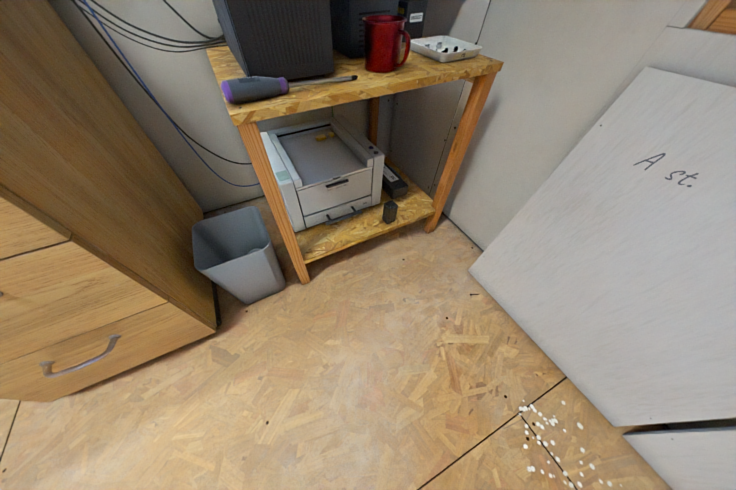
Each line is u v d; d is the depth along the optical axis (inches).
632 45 16.90
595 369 23.64
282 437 23.27
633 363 20.94
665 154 16.60
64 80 18.57
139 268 18.54
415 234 39.72
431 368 26.97
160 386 26.12
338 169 29.60
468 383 26.01
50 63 17.76
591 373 24.04
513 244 27.89
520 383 25.96
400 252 37.38
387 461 22.10
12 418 24.44
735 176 14.49
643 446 21.77
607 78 18.57
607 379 22.95
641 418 21.40
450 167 29.64
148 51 26.21
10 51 14.62
